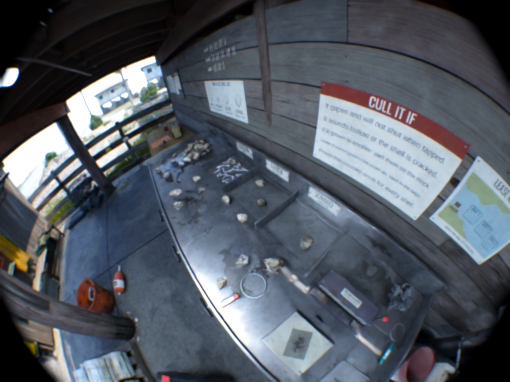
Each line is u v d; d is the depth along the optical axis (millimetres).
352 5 202
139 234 1861
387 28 187
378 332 365
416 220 412
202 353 897
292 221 846
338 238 668
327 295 520
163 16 617
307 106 603
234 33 606
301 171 873
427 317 397
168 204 997
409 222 444
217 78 995
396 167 417
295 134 756
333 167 673
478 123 110
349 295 459
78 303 764
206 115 1542
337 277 520
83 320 480
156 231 1888
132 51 1197
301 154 801
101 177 2284
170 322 1094
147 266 1529
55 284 961
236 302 566
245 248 746
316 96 539
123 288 1245
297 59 490
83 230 1926
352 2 193
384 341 325
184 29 834
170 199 1029
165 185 1144
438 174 285
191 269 674
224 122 1302
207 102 1349
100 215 2176
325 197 743
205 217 898
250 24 504
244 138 1183
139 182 2724
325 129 597
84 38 328
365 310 401
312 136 677
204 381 513
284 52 507
